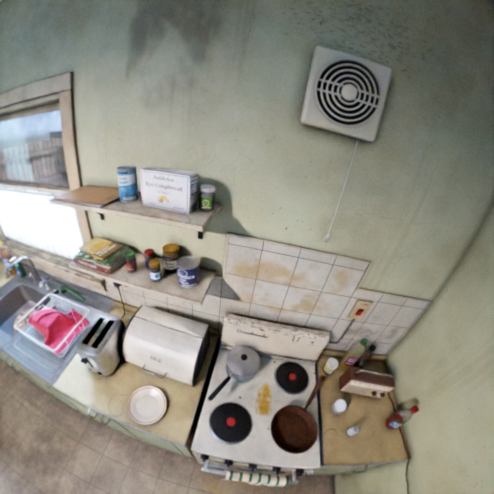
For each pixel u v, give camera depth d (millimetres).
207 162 687
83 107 605
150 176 595
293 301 952
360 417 811
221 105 582
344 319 974
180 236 859
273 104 563
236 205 757
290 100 550
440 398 622
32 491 572
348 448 684
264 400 863
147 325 927
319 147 612
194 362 855
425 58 395
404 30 366
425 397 705
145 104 595
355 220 719
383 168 607
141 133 652
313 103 505
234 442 681
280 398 880
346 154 608
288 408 805
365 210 693
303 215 740
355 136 537
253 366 919
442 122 483
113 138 668
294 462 632
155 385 839
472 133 468
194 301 744
